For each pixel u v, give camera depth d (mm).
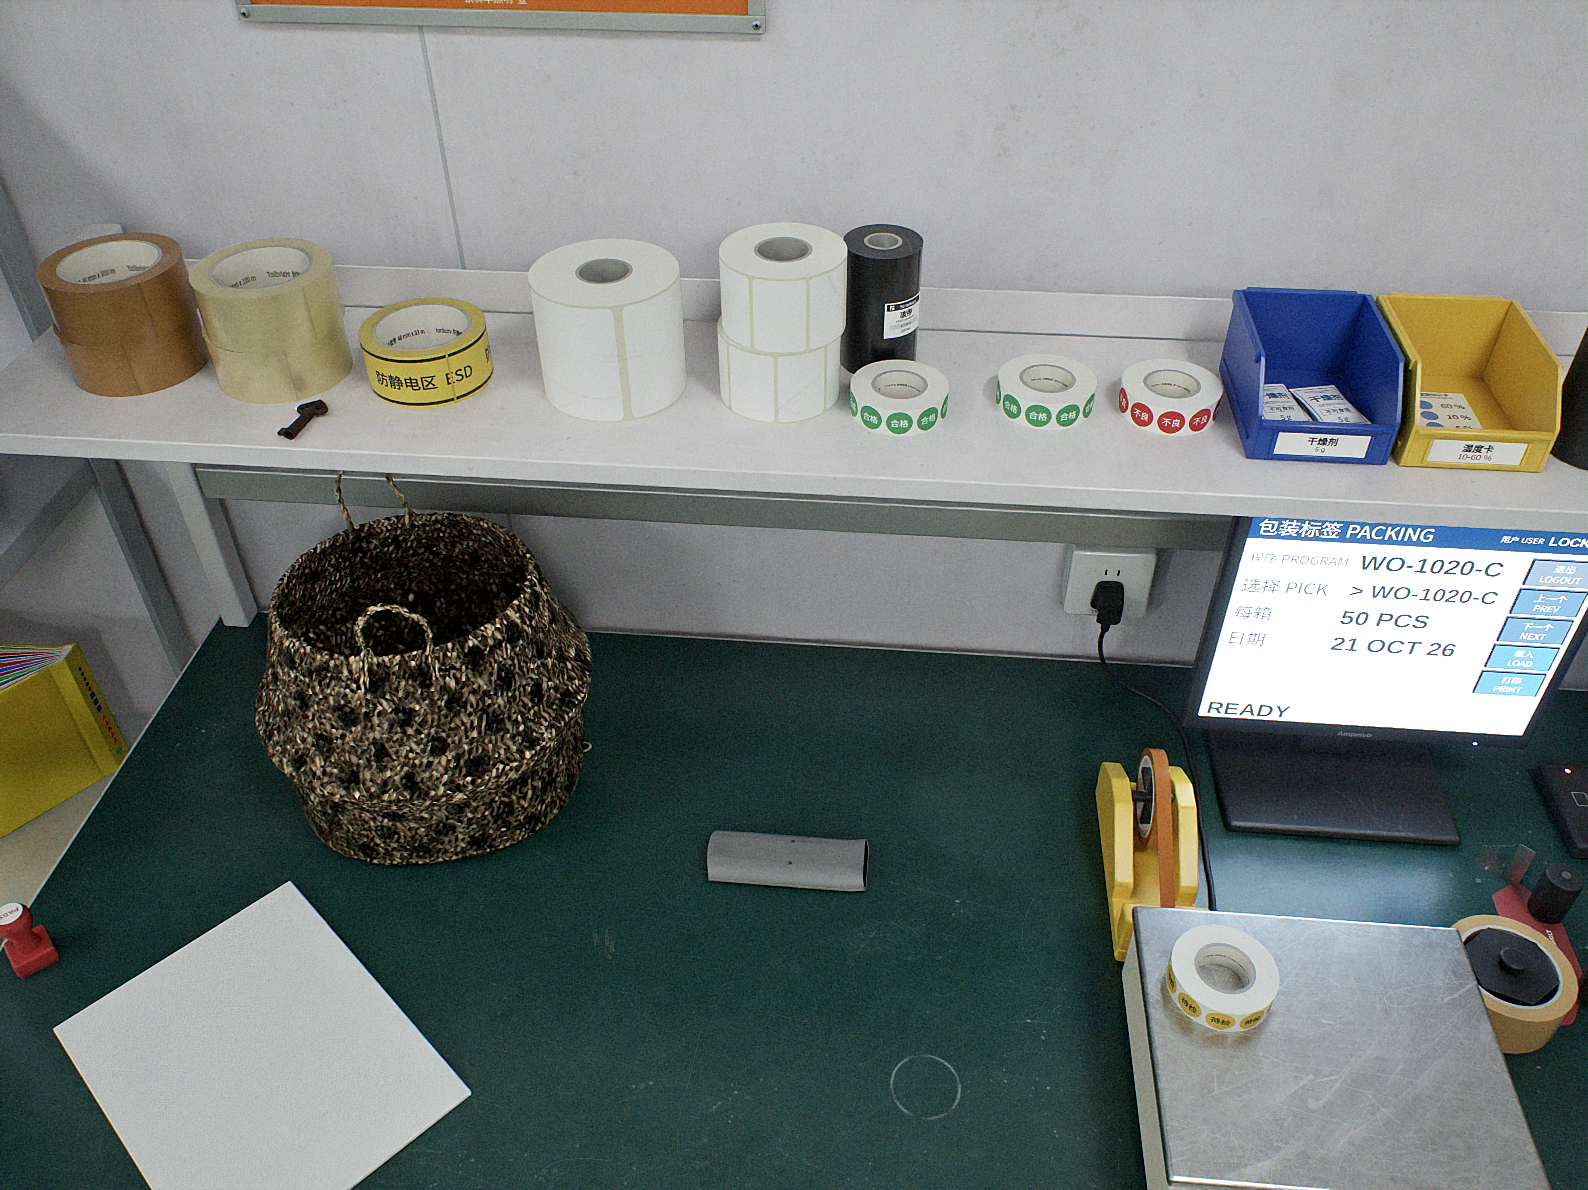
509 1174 1007
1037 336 1161
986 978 1139
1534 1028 1052
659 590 1473
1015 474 996
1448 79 1044
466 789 1144
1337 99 1062
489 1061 1081
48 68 1148
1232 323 1077
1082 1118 1039
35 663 1468
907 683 1424
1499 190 1097
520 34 1090
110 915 1195
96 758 1560
